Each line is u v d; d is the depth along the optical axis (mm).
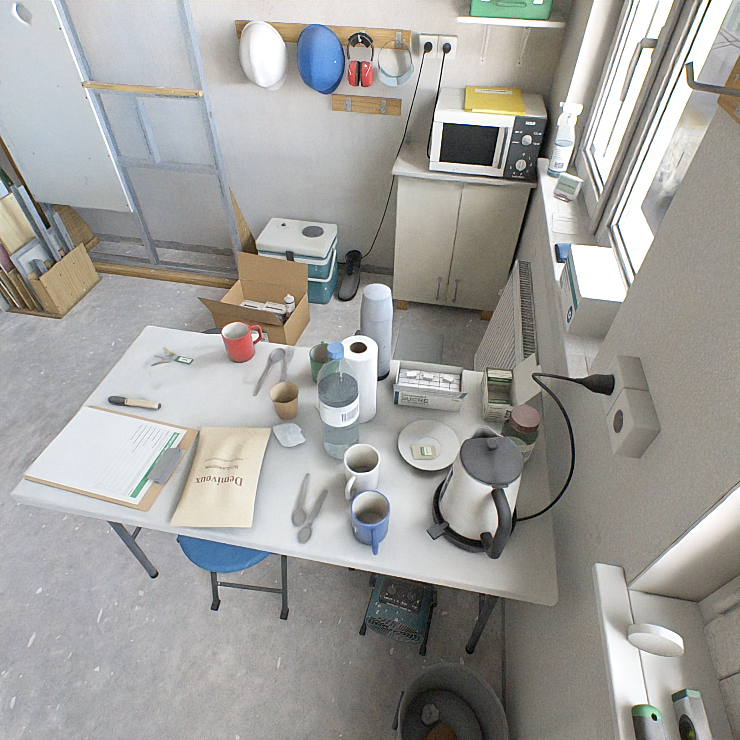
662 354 728
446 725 1332
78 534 1748
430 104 2233
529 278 1901
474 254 2377
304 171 2579
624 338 884
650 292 802
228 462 1061
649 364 767
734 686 591
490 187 2126
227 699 1402
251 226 2889
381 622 1402
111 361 2383
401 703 1199
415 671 1460
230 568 1230
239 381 1297
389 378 1314
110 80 2425
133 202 2579
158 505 1034
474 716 1380
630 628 658
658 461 694
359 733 1350
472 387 1295
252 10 2097
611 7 1523
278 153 2535
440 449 1142
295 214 2776
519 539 993
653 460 709
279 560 1693
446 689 1414
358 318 2655
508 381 1246
